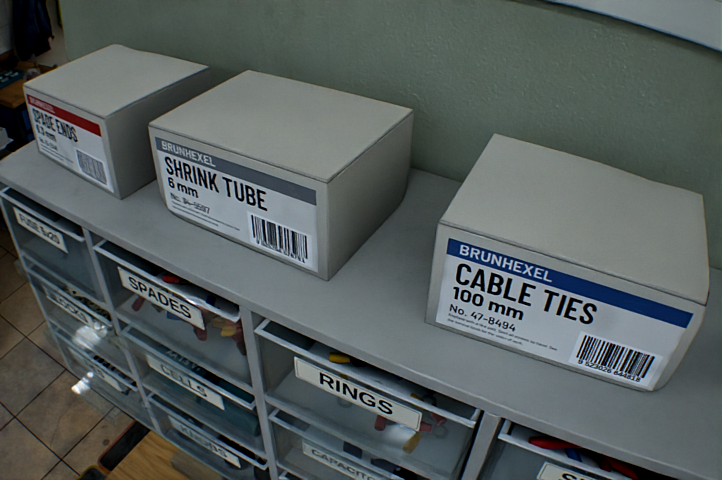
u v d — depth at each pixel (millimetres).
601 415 228
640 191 261
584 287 221
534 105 325
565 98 313
